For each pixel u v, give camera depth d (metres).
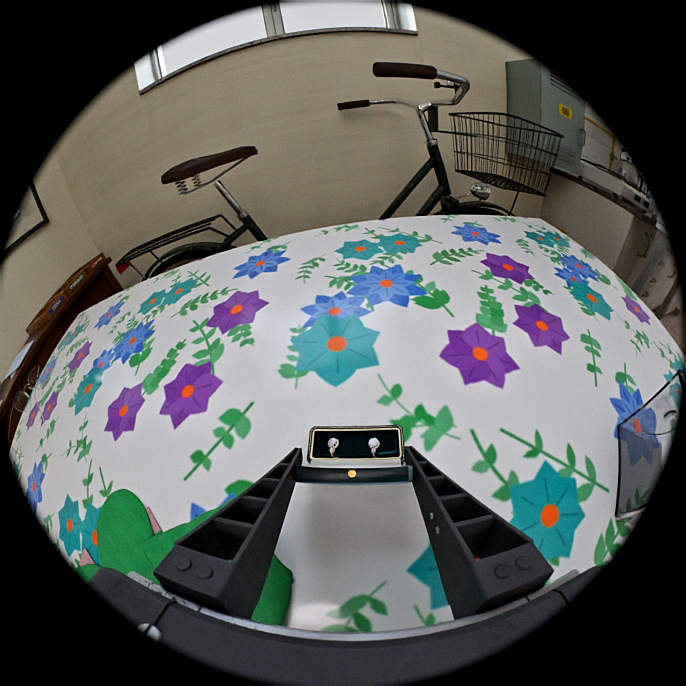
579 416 0.117
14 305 0.329
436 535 0.061
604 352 0.144
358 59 0.460
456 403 0.148
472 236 0.312
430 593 0.074
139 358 0.224
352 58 0.457
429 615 0.065
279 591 0.077
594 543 0.056
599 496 0.075
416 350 0.183
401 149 0.755
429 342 0.186
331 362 0.186
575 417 0.118
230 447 0.146
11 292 0.307
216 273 0.327
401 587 0.080
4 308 0.277
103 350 0.251
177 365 0.207
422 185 0.877
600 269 0.236
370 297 0.234
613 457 0.086
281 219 0.943
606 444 0.095
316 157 0.763
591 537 0.060
